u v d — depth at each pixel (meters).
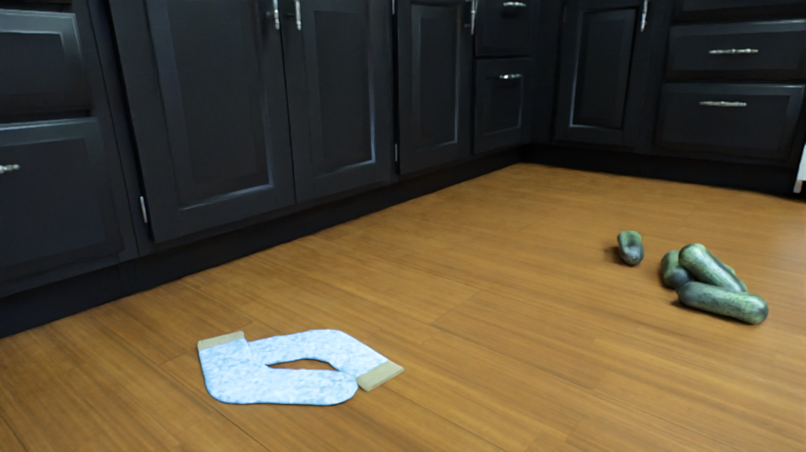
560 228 1.487
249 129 1.152
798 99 1.640
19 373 0.851
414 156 1.621
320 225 1.498
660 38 1.848
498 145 2.011
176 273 1.186
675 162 1.984
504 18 1.863
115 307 1.063
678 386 0.790
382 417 0.728
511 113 2.043
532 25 2.068
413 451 0.667
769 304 1.037
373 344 0.909
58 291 1.010
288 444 0.682
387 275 1.190
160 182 1.021
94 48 0.911
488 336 0.930
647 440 0.683
